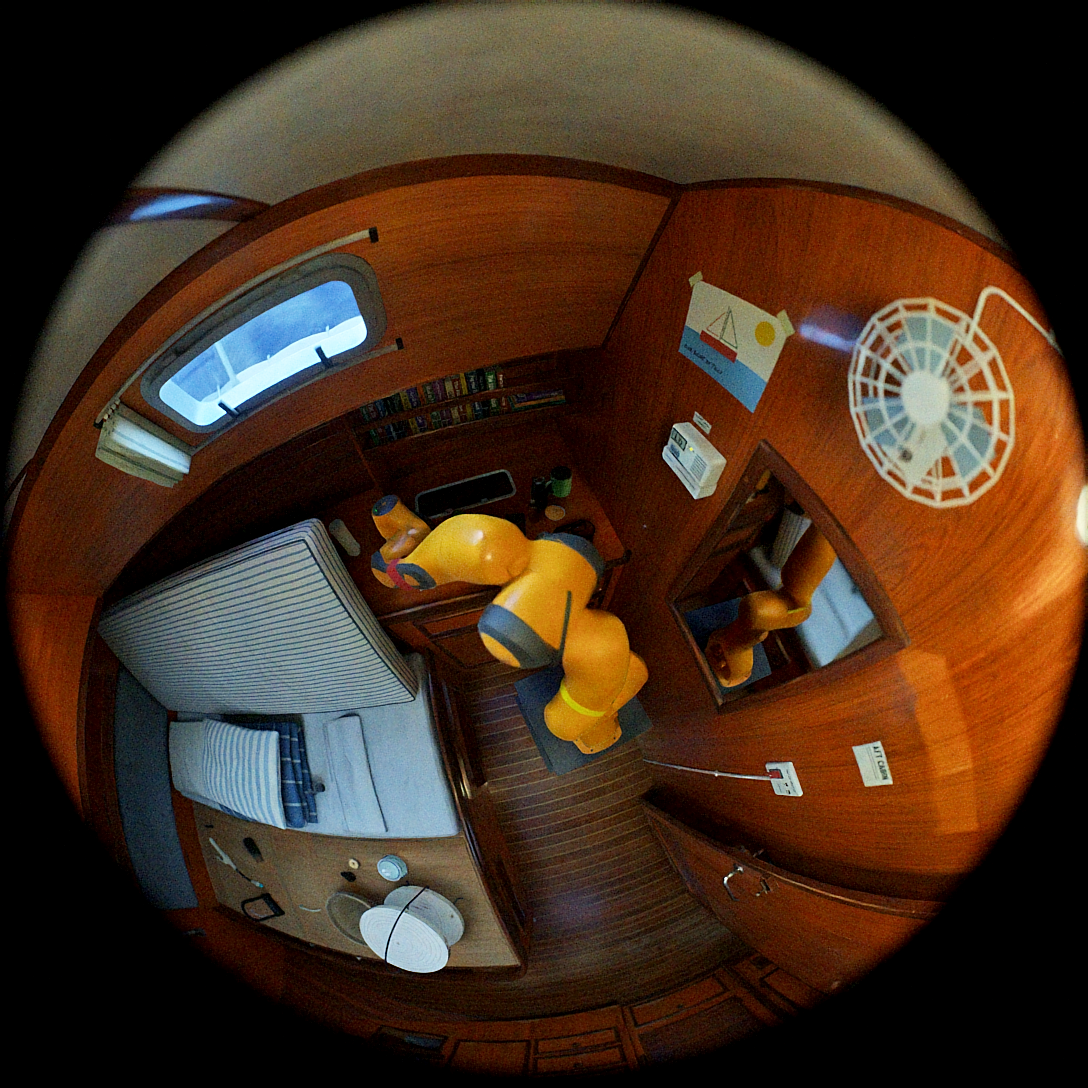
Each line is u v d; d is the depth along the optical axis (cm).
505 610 37.0
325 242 21.3
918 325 7.6
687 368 48.7
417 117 7.3
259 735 62.6
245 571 51.9
